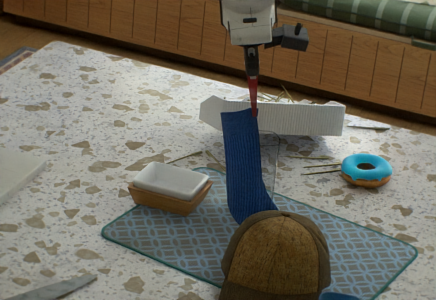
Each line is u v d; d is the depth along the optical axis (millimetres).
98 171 2286
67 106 2516
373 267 2075
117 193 2221
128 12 4725
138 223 2130
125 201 2198
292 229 1924
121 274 1991
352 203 2268
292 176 2339
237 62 4636
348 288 2011
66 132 2413
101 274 1985
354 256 2100
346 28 4418
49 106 2508
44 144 2361
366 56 4430
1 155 2268
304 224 1951
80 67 2692
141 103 2561
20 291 1922
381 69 4429
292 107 2381
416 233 2193
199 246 2082
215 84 2679
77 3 4794
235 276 1941
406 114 4514
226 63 4655
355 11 4374
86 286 1951
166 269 2016
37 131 2406
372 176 2306
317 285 1938
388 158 2442
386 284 2032
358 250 2118
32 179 2237
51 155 2324
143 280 1981
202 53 4676
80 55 2750
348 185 2328
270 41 1928
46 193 2197
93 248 2051
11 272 1967
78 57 2739
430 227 2216
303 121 2396
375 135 2529
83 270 1991
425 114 4435
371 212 2245
